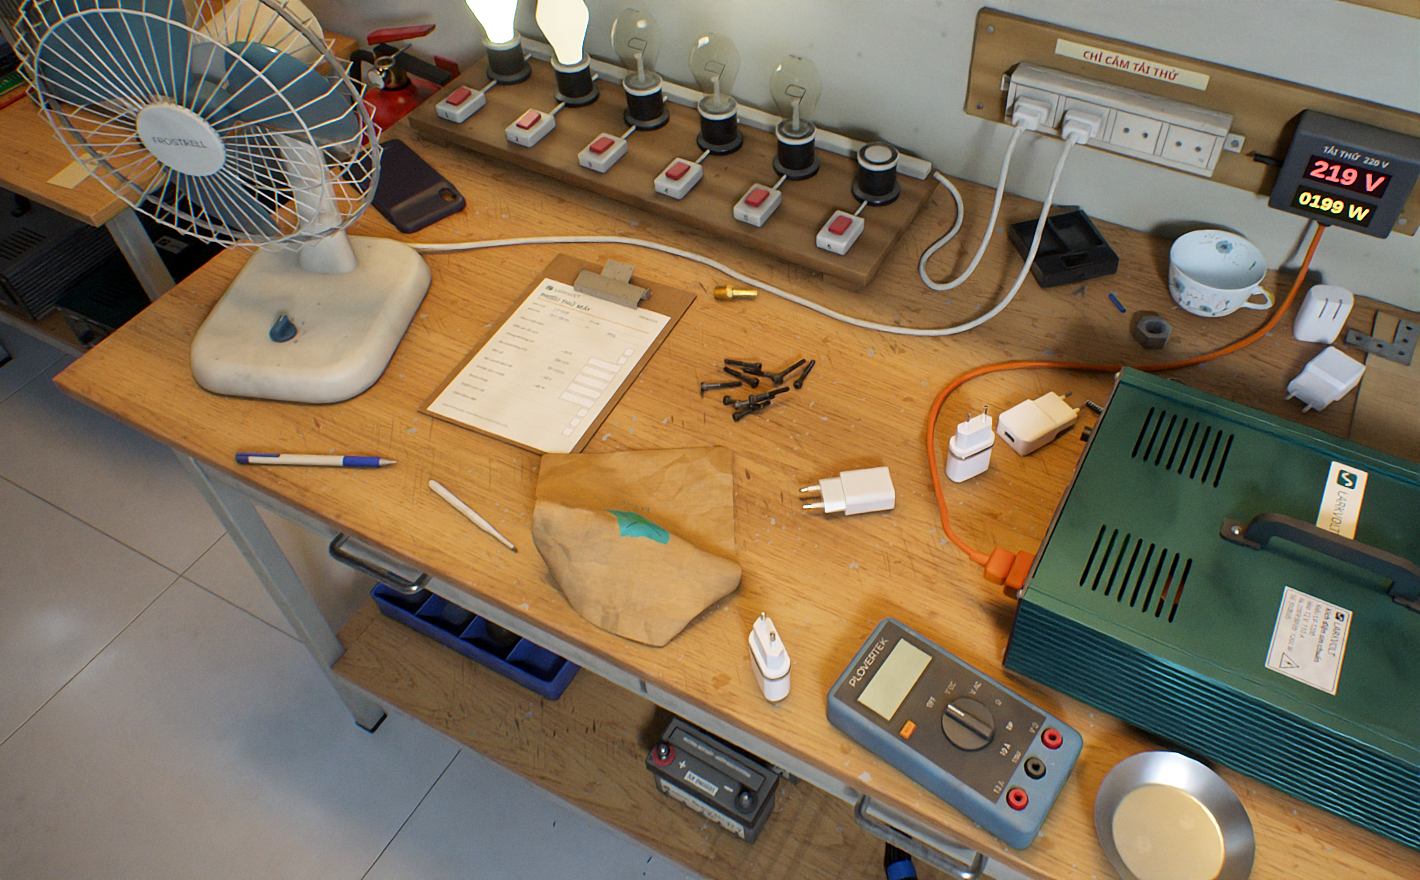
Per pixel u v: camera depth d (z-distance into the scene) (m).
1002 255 1.183
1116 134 1.101
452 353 1.080
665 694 0.980
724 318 1.115
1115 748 0.810
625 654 0.859
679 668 0.851
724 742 1.388
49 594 1.791
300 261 1.110
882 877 1.305
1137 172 1.170
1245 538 0.806
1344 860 0.757
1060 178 1.220
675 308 1.120
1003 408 1.034
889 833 0.865
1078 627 0.767
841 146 1.246
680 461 0.981
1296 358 1.079
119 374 1.059
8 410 2.056
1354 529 0.817
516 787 1.579
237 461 0.982
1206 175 1.087
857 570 0.911
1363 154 0.990
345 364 1.024
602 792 1.372
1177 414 0.892
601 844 1.526
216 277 1.152
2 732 1.633
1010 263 1.174
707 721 0.975
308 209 1.072
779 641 0.796
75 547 1.852
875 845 1.330
